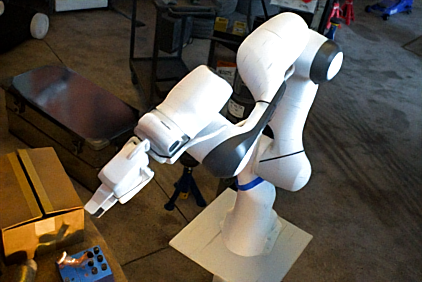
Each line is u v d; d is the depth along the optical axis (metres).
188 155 2.620
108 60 3.885
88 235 1.373
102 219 2.562
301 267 2.531
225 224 1.536
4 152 2.843
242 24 2.577
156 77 3.362
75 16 4.409
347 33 5.164
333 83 4.213
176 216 2.667
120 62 3.891
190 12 2.790
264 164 1.307
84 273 1.227
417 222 2.962
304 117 1.284
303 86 1.232
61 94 2.793
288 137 1.277
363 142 3.558
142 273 2.337
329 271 2.541
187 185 2.697
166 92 3.244
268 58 0.990
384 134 3.693
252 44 1.004
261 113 0.943
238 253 1.500
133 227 2.554
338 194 3.045
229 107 2.484
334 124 3.688
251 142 0.906
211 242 1.524
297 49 1.045
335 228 2.801
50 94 2.775
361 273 2.567
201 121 0.827
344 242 2.725
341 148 3.450
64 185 1.319
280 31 1.022
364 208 2.981
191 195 2.817
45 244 1.279
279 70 0.994
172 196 2.683
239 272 1.450
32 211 1.223
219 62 3.647
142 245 2.470
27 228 1.212
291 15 1.063
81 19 4.382
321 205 2.937
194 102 0.813
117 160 0.720
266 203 1.398
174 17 4.005
